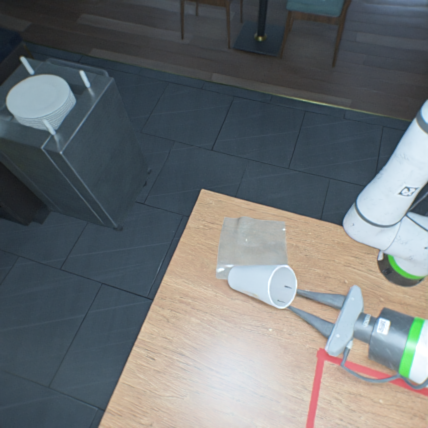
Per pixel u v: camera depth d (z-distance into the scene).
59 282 1.972
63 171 1.455
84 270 2.003
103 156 1.599
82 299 1.919
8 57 1.623
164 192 2.253
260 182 2.270
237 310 1.032
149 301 1.901
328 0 2.436
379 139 2.412
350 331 0.590
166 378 0.949
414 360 0.509
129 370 0.962
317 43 2.942
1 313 1.896
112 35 3.085
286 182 2.262
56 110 1.386
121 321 1.854
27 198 1.975
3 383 1.727
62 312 1.888
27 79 1.466
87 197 1.644
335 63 2.766
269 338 0.991
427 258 0.879
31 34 3.113
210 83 2.749
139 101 2.672
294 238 1.144
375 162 2.317
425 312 1.015
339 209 2.150
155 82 2.771
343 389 0.923
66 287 1.956
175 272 1.098
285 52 2.900
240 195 2.225
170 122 2.557
